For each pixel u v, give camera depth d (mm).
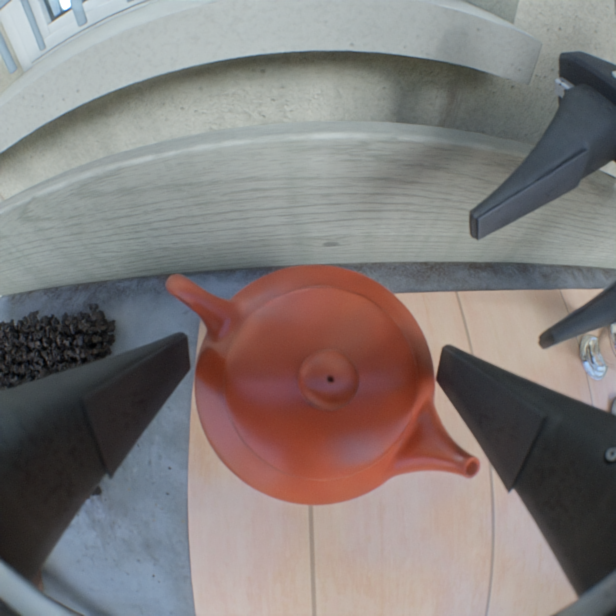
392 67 165
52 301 258
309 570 149
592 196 158
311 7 100
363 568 148
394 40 117
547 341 64
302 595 140
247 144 148
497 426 61
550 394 52
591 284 243
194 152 148
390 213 202
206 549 156
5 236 176
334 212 201
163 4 137
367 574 146
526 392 56
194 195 179
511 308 229
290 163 162
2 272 223
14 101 99
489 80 159
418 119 206
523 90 157
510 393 58
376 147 151
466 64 122
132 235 208
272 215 202
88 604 117
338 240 230
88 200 167
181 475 185
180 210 190
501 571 131
